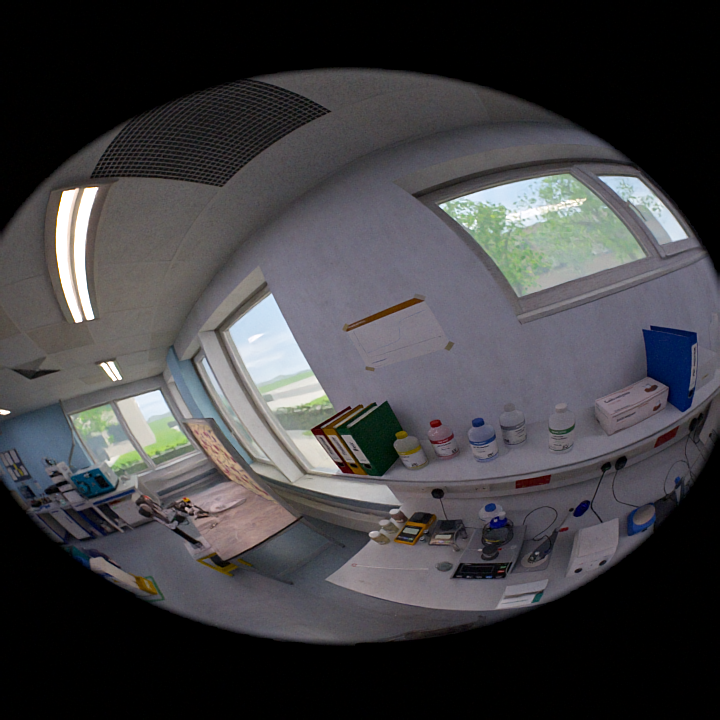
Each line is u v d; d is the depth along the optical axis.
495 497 0.593
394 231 0.563
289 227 0.762
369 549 0.480
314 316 0.831
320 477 1.538
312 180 0.572
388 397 0.766
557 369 0.434
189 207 0.471
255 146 0.246
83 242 0.227
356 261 0.670
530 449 0.383
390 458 0.625
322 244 0.712
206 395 2.231
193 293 1.277
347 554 0.863
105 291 0.637
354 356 0.790
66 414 1.306
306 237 0.736
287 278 0.848
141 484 1.771
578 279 0.420
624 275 0.262
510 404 0.455
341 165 0.488
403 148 0.349
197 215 0.551
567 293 0.467
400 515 0.669
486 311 0.516
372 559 0.399
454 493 0.719
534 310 0.542
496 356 0.536
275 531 0.804
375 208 0.555
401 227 0.546
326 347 0.844
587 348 0.362
